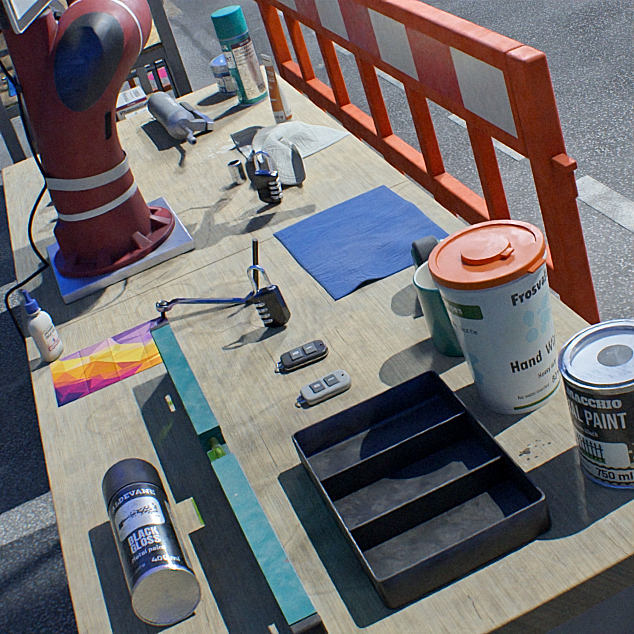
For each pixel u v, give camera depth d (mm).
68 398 1375
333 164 1841
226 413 1261
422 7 2112
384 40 2338
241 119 2168
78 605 1020
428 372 1167
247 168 1925
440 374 1226
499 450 1030
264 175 1731
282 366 1311
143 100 3473
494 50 1797
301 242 1608
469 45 1890
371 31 2401
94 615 1002
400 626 906
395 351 1290
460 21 1969
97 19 1559
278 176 1745
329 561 999
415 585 922
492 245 1083
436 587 932
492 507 1006
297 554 1018
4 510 2690
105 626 985
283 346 1363
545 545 950
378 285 1440
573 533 954
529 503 997
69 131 1566
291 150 1836
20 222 1985
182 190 1913
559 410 1115
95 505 1160
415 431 1138
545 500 950
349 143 1907
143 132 2260
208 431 1120
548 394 1128
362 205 1668
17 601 2361
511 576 927
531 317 1074
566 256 1866
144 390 1350
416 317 1346
